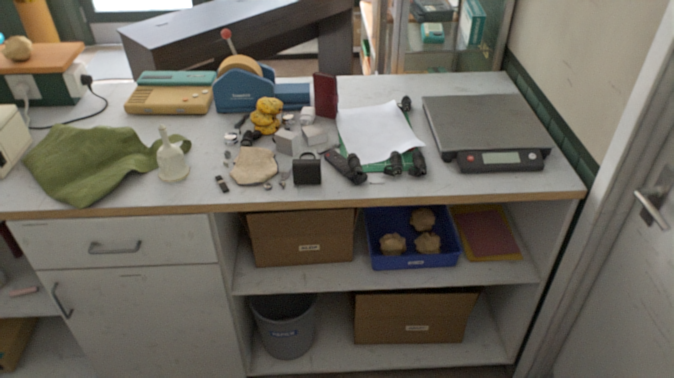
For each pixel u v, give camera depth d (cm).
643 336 114.7
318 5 289.5
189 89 157.7
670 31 92.7
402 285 146.1
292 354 174.1
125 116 152.9
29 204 120.9
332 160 130.3
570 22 131.4
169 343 156.1
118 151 133.5
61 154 129.0
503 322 179.8
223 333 154.0
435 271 149.6
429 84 167.1
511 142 131.4
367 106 156.1
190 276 136.3
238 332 157.2
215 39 250.1
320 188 124.5
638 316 116.3
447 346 180.4
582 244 127.4
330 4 296.0
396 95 161.4
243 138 137.3
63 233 123.9
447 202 123.5
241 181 125.2
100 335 151.8
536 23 151.6
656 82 97.9
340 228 142.2
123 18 406.8
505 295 176.8
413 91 163.4
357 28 384.1
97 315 145.5
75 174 127.3
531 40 155.6
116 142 132.9
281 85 155.4
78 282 135.9
